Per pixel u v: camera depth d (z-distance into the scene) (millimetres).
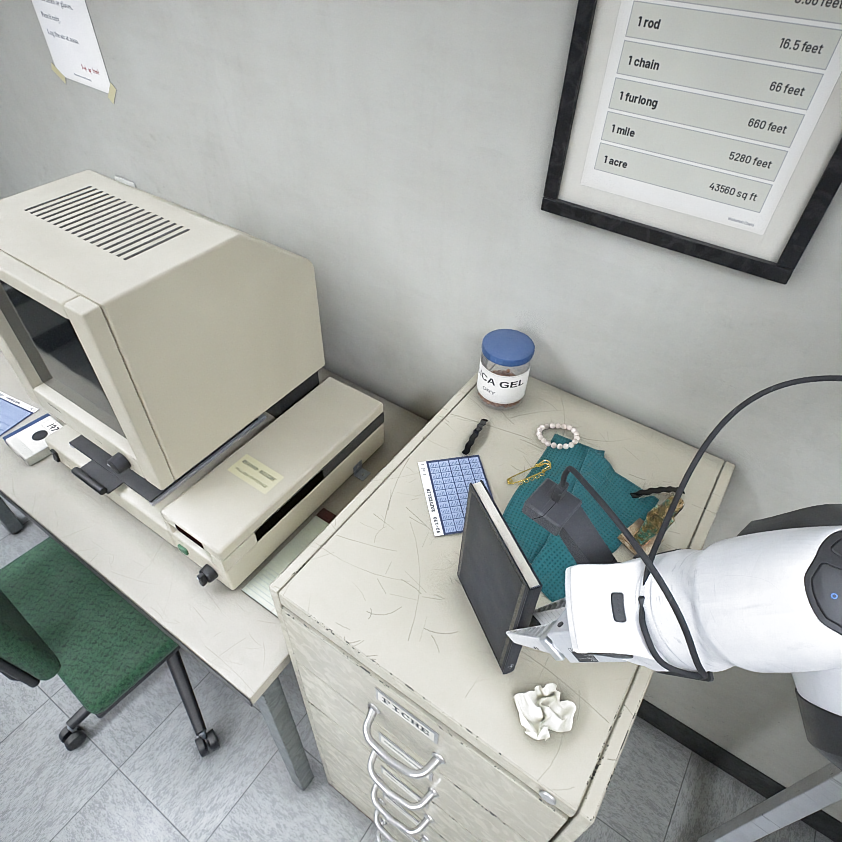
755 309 835
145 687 1670
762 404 911
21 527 2012
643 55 728
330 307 1387
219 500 1064
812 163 694
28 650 1033
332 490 1233
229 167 1305
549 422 1053
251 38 1067
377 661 741
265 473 1111
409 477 953
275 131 1164
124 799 1479
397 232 1134
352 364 1469
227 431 1112
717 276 839
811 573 335
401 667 736
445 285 1141
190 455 1055
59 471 1272
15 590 1374
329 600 797
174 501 1059
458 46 861
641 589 442
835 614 326
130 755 1548
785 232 751
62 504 1211
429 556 850
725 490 956
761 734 1387
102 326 804
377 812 1190
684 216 809
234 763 1541
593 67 767
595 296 968
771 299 815
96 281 828
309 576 822
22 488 1238
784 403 890
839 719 389
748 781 1524
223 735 1587
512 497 929
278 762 1545
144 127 1397
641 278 905
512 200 954
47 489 1237
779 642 347
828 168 681
